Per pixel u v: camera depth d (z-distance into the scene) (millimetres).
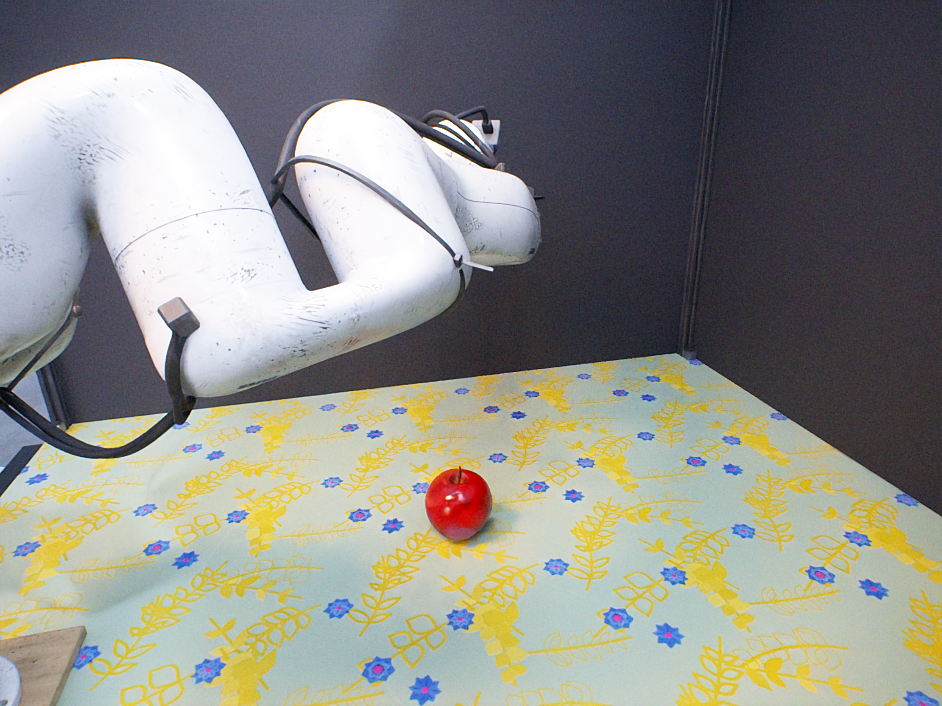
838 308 820
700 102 1023
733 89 977
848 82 768
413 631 567
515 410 978
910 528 689
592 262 1079
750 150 954
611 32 949
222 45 834
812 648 540
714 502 741
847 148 779
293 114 884
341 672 527
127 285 304
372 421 953
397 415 970
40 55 791
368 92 898
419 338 1052
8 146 266
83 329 919
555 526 705
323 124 365
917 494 734
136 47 812
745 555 653
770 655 534
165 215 292
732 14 961
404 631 567
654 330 1159
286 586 624
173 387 294
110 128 288
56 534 709
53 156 277
